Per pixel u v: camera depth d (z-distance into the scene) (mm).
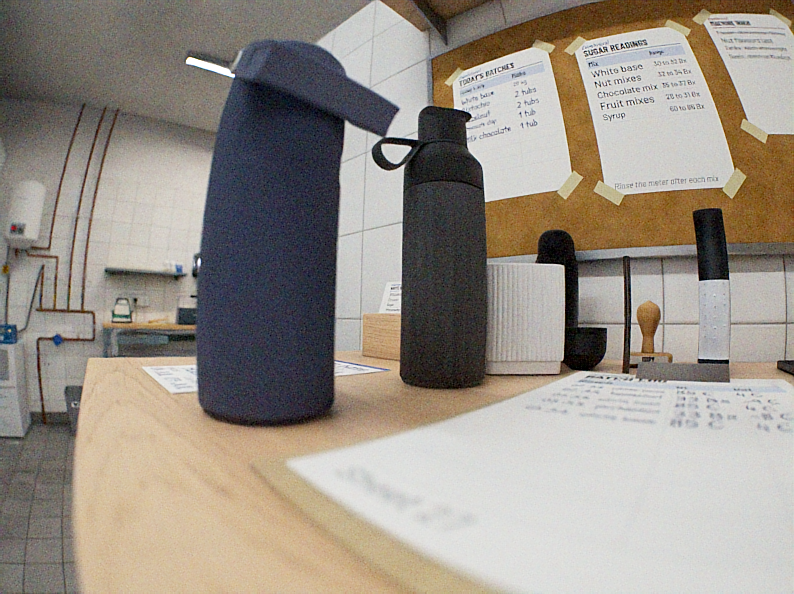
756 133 252
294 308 163
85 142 2136
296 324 164
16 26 739
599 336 328
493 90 557
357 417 184
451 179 269
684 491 66
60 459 1442
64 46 1229
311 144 169
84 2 952
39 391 1888
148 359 330
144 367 273
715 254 242
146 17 1345
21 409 1534
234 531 69
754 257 287
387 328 461
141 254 2682
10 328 1582
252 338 154
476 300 273
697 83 306
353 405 211
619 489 78
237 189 156
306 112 165
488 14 569
